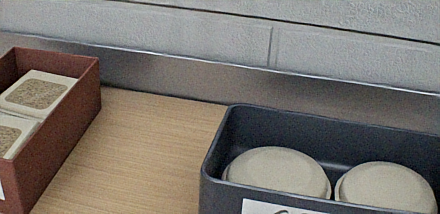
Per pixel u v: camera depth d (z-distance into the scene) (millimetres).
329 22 412
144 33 457
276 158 344
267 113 372
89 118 415
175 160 383
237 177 330
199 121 433
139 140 404
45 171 339
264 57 440
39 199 332
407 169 338
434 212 309
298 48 429
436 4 382
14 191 301
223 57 449
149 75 467
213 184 296
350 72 426
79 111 392
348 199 314
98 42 473
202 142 405
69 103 370
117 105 450
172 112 444
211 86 456
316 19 414
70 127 377
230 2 425
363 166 342
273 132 378
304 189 317
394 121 428
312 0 408
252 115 376
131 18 454
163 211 331
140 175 364
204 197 304
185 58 451
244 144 389
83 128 404
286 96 443
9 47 493
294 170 333
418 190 313
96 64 417
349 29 410
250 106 373
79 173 361
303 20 417
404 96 416
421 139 346
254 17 426
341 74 429
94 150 388
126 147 394
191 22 442
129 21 456
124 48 462
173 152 392
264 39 433
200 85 459
